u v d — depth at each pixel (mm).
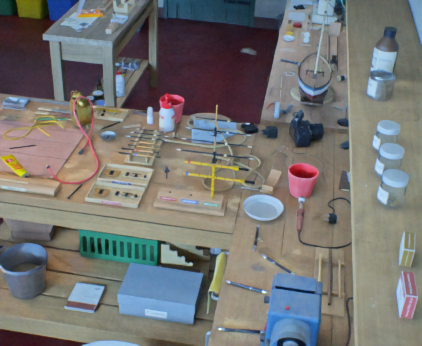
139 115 2847
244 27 6325
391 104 1588
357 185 1274
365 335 939
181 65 5477
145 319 2656
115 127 2746
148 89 5055
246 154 2590
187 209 2255
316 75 3110
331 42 3835
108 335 2606
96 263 2933
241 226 2203
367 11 2183
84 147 2581
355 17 2125
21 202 2311
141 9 4285
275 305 1621
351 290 1959
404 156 1378
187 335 2593
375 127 1483
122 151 2583
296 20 4290
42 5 6208
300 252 2100
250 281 1973
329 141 2728
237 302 1894
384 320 966
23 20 6212
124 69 4867
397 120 1517
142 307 2636
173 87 5106
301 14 4396
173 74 5315
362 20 2103
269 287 1954
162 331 2605
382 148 1278
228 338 1775
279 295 1652
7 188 2317
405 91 1656
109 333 2599
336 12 4169
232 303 1890
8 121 2742
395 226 1166
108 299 2744
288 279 1700
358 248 1108
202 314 2695
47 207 2304
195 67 5455
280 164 2554
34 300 2719
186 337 2584
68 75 5206
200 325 2642
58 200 2282
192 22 6378
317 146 2688
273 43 6001
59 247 3017
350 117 1520
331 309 1876
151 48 4921
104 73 3862
